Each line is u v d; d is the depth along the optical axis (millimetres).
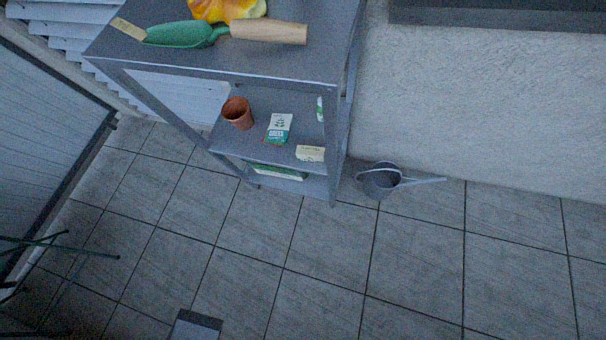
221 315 996
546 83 504
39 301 1141
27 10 827
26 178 1151
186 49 342
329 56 294
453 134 768
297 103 744
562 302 848
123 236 1213
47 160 1214
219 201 1212
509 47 453
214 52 330
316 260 1028
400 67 570
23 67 1063
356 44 509
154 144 1428
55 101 1198
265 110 752
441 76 562
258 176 1057
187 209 1220
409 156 1002
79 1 681
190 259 1113
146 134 1470
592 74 459
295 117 723
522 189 1005
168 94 1149
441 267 948
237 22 291
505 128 673
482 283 905
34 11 818
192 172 1307
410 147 926
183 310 1024
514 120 633
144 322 1030
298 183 1015
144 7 405
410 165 1085
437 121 727
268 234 1105
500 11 366
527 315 848
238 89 806
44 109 1163
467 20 391
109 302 1089
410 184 989
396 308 914
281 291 999
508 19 373
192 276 1080
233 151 707
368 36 514
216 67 317
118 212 1274
